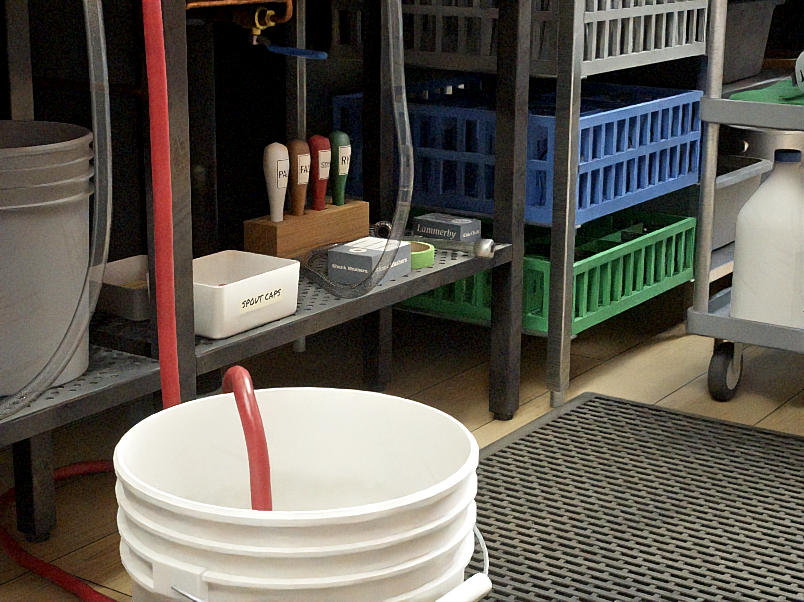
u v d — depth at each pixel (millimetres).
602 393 2589
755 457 2262
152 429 1311
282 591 1129
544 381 2652
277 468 1405
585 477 2182
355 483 1404
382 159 2476
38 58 2458
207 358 1786
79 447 2311
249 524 1109
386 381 2589
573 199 2424
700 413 2491
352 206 2364
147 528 1159
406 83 2950
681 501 2102
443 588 1205
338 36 2650
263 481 1335
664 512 2054
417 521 1155
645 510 2066
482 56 2482
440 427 1329
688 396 2577
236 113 2891
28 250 1577
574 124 2387
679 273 2846
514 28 2277
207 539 1130
